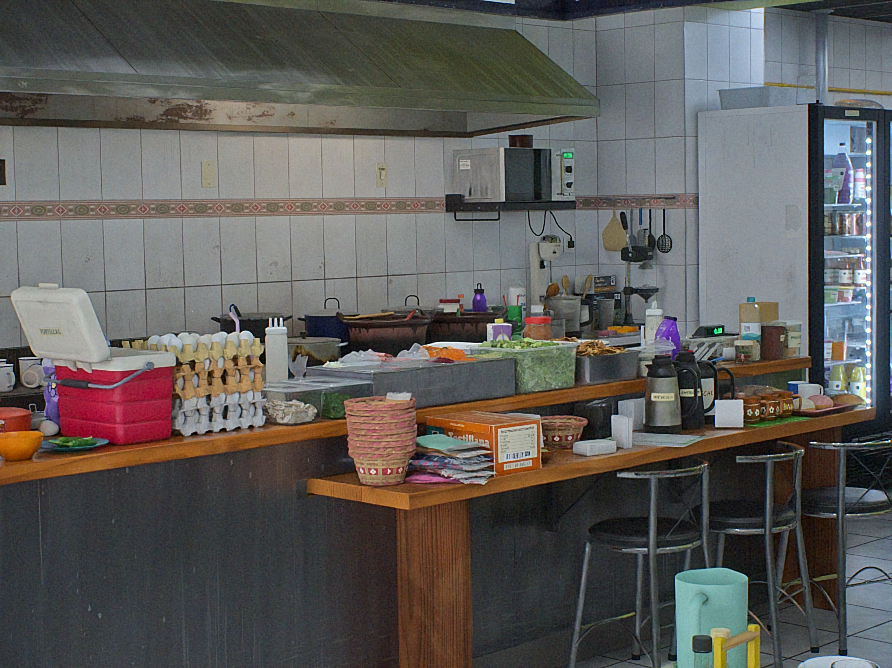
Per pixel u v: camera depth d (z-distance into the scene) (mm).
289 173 7439
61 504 4108
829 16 10565
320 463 4712
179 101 6987
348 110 7667
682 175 8567
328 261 7623
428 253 8082
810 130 8125
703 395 5743
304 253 7519
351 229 7717
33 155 6508
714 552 6102
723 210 8504
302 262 7512
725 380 6110
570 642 5357
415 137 7990
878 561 7061
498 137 8409
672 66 8569
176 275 7018
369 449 4530
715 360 5786
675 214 8614
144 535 4289
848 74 10752
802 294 8194
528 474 4767
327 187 7602
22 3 5901
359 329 7021
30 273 6518
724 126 8466
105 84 5709
